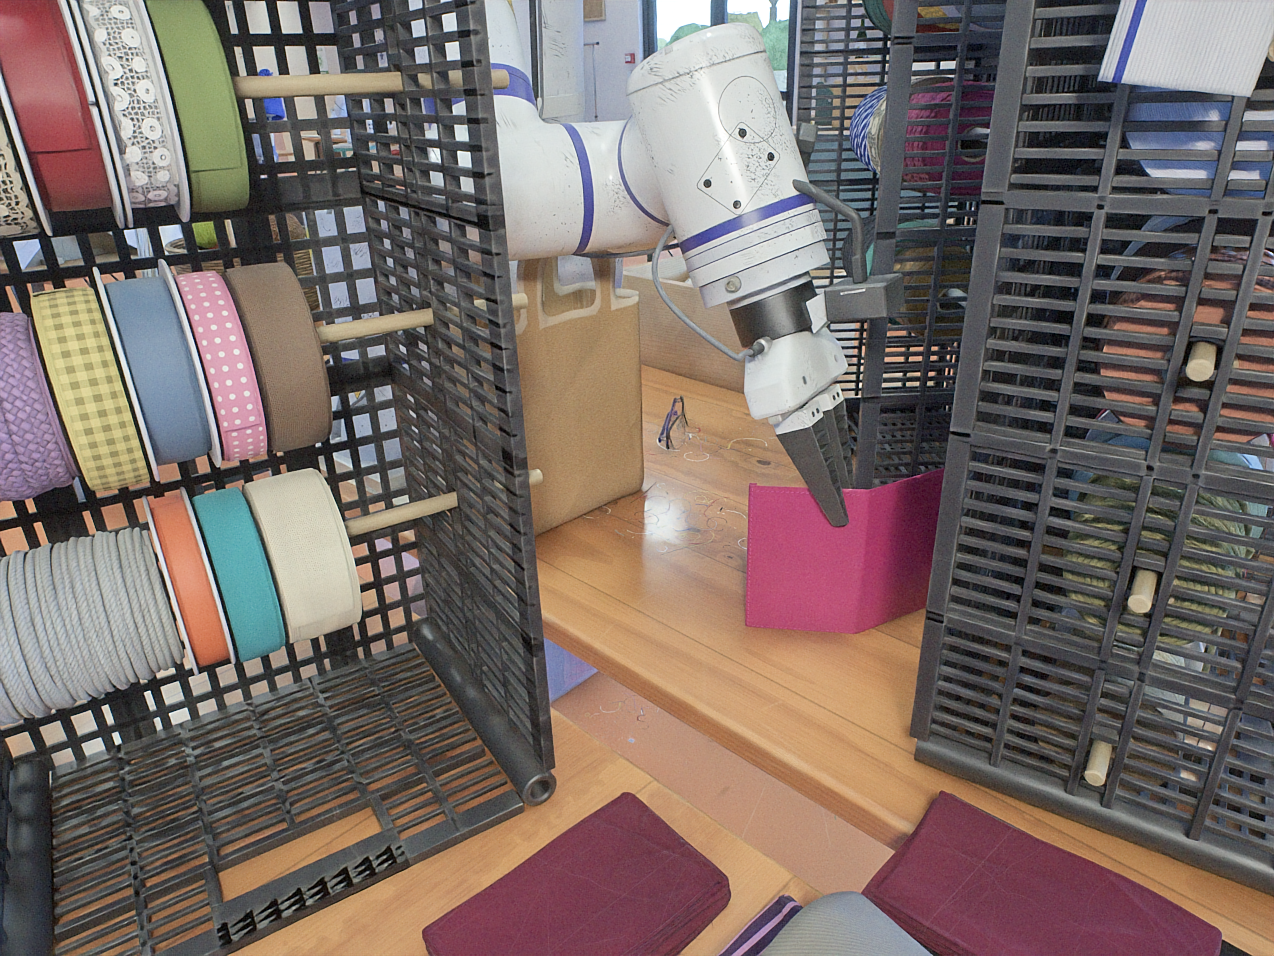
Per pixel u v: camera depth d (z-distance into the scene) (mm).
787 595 693
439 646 662
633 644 695
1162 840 484
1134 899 437
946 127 741
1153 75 333
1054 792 514
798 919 378
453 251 443
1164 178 373
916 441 764
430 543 645
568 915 453
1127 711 467
